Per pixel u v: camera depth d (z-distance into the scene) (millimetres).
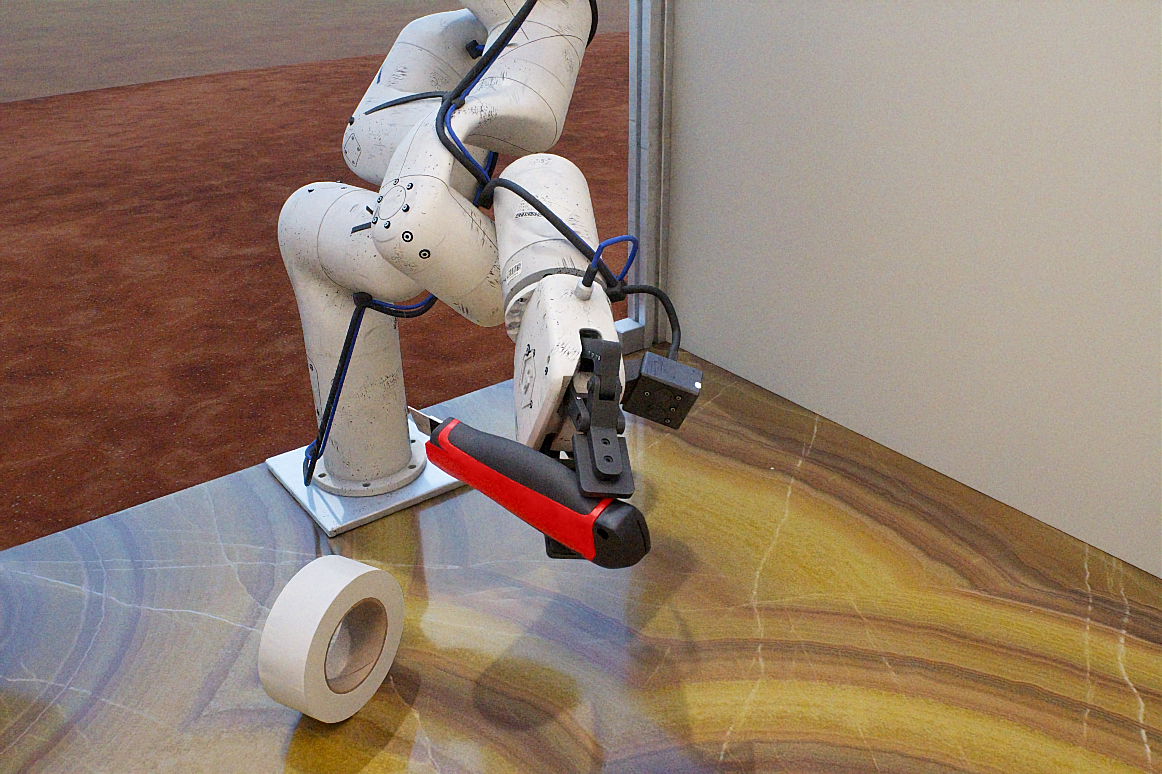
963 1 879
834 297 1103
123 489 2768
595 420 561
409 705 767
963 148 921
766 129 1111
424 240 702
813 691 772
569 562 926
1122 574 895
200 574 920
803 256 1122
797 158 1087
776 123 1097
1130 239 822
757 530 967
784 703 761
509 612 863
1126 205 817
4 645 837
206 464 2882
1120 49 785
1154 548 884
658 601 873
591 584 896
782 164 1107
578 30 838
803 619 848
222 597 889
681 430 1148
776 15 1053
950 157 935
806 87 1049
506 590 891
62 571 928
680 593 882
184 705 771
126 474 2840
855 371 1109
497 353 3540
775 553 933
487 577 908
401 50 941
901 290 1026
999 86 875
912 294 1016
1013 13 846
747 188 1162
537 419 599
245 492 1046
